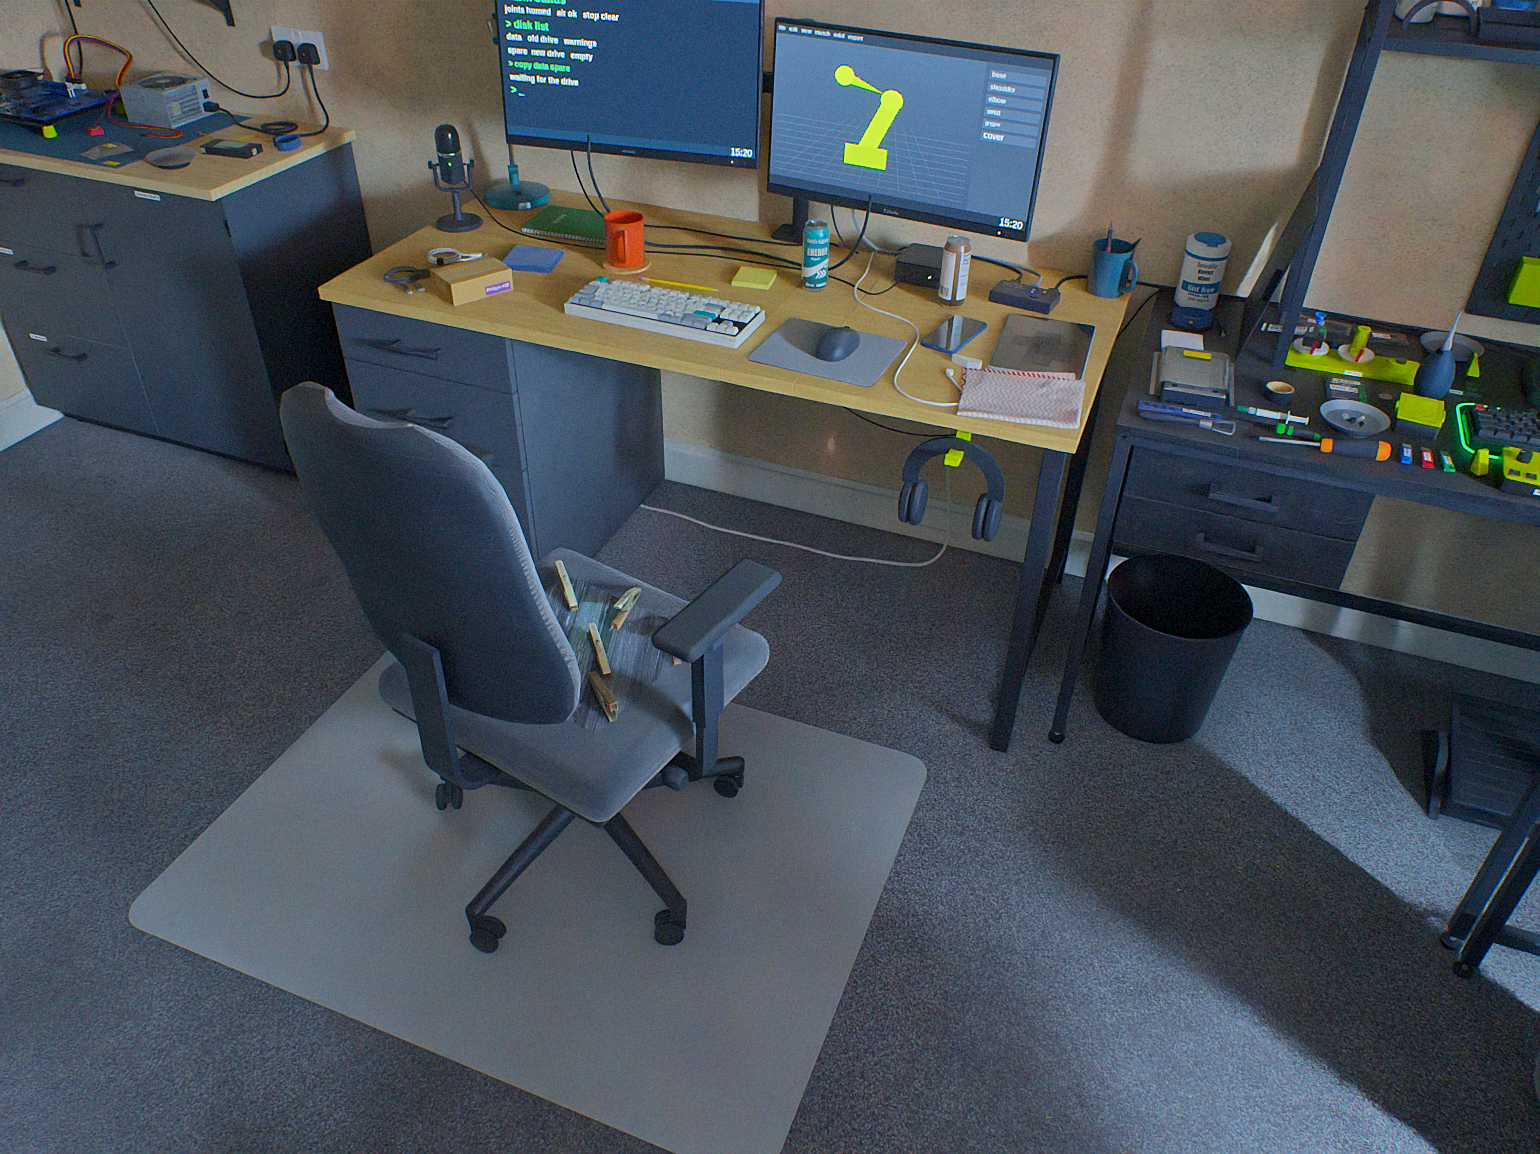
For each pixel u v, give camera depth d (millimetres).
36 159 2702
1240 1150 1716
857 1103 1764
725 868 2114
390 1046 1825
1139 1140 1726
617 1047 1830
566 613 2002
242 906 2030
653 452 3021
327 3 2764
